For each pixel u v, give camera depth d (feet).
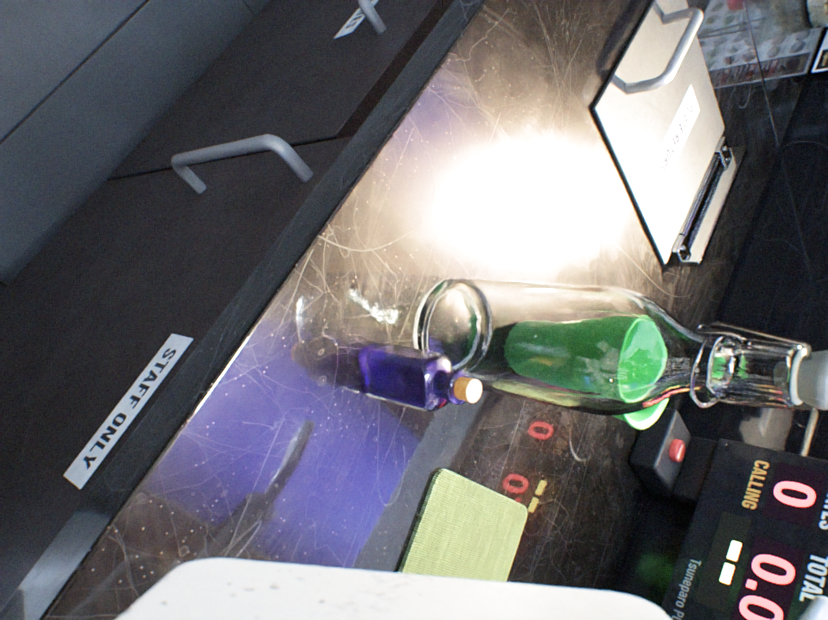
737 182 2.602
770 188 2.863
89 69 3.037
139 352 1.473
